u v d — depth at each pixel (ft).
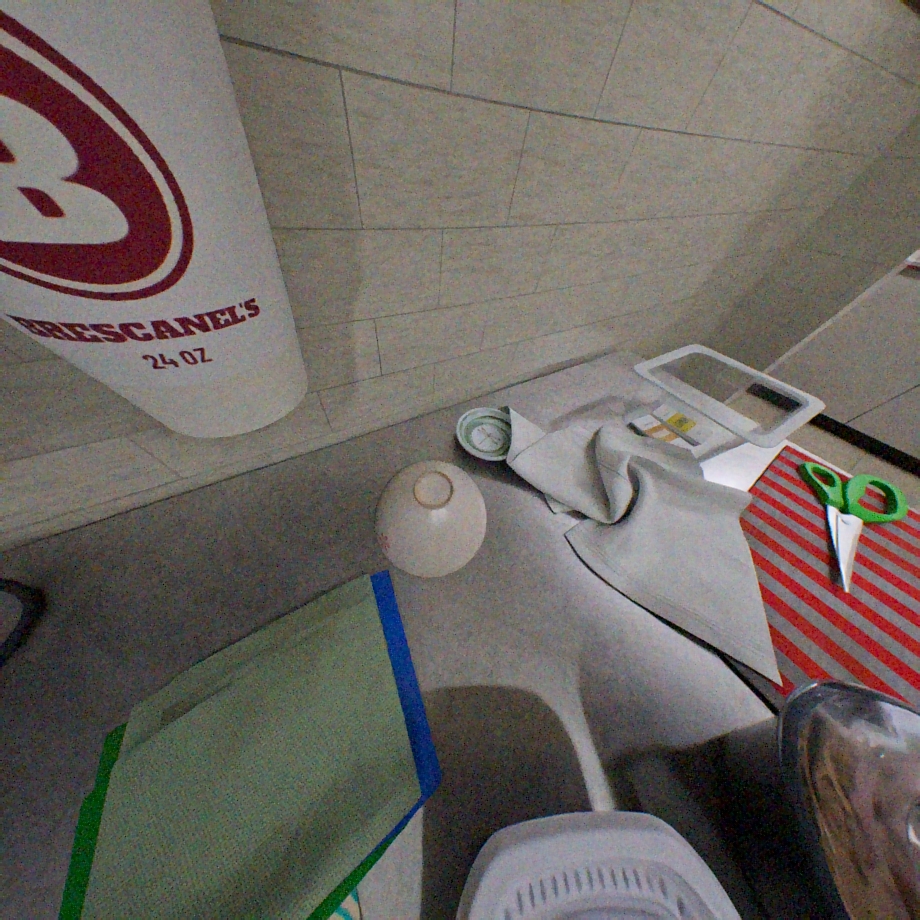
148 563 0.821
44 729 0.614
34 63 0.167
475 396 1.521
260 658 0.677
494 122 0.715
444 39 0.584
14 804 0.556
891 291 5.061
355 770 0.573
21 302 0.235
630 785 0.631
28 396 0.642
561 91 0.748
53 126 0.180
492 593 0.842
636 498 1.040
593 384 1.668
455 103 0.654
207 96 0.231
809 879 0.452
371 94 0.580
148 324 0.267
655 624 0.837
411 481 0.884
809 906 0.456
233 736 0.594
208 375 0.327
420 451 1.186
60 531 0.889
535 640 0.777
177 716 0.613
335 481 1.048
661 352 2.569
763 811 0.531
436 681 0.701
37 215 0.198
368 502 1.002
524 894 0.426
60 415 0.690
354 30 0.523
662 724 0.699
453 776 0.610
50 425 0.695
